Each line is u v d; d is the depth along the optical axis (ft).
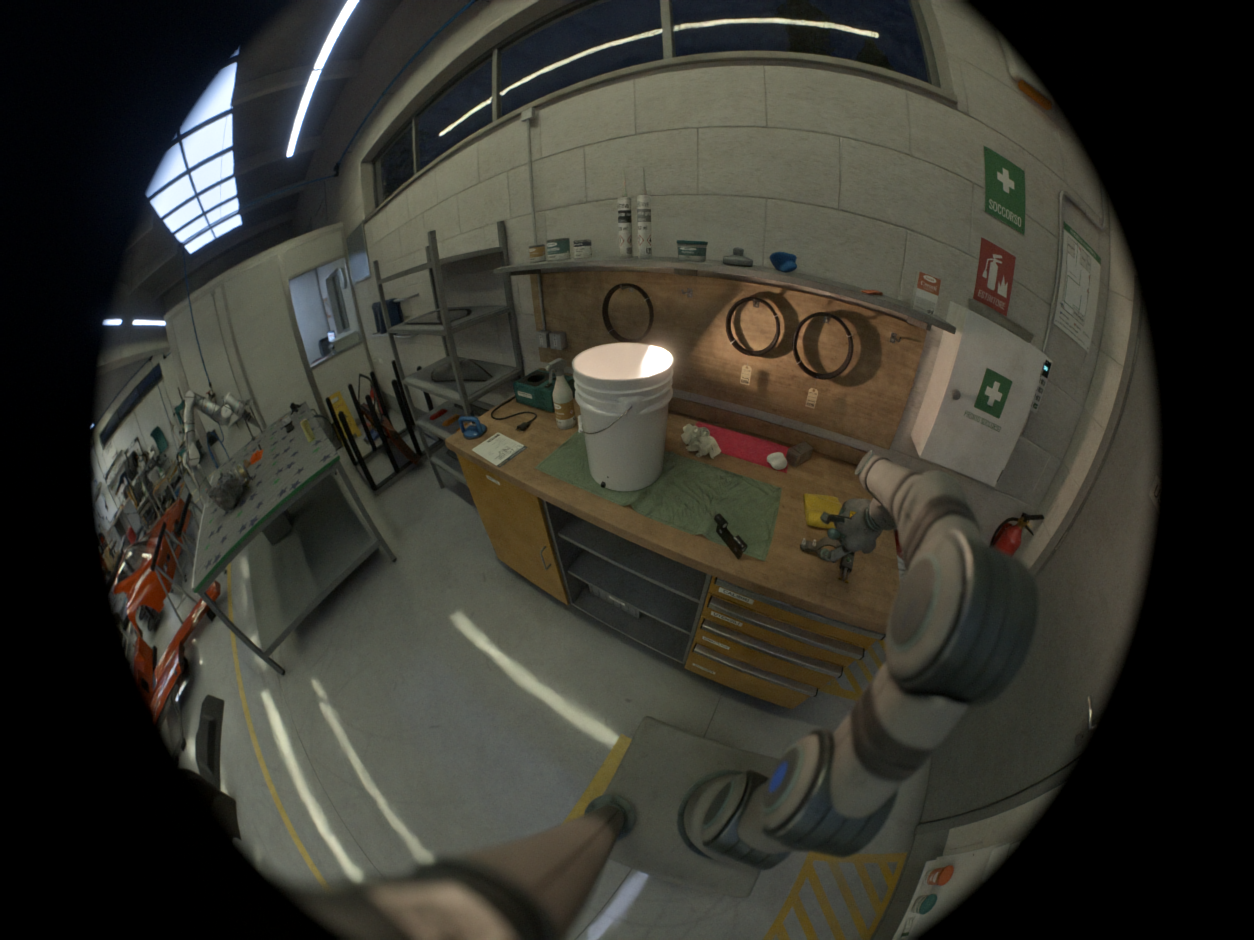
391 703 3.481
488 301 5.631
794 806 0.426
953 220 1.600
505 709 3.811
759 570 2.493
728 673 3.628
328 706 2.987
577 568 4.657
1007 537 2.166
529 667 4.414
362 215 6.724
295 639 3.751
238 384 5.632
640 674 4.356
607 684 4.235
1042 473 1.732
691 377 4.278
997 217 1.170
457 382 4.769
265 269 5.419
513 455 3.916
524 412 4.770
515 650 4.636
